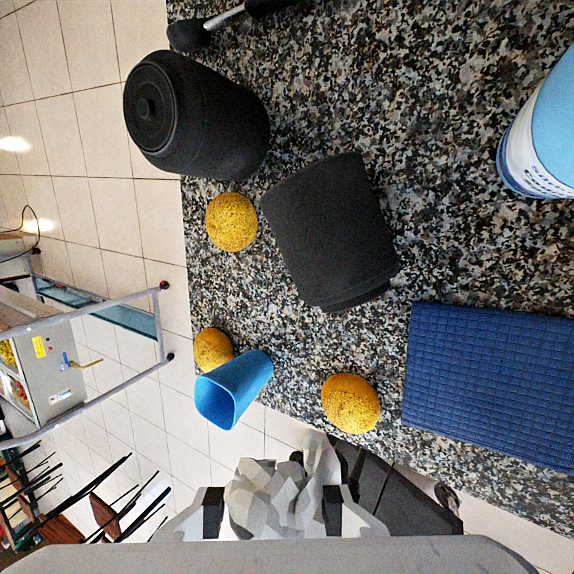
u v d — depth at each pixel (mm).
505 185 234
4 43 2098
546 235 230
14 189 2636
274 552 111
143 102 235
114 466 2958
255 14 274
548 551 1227
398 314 305
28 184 2489
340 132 283
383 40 247
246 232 342
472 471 313
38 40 1908
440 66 233
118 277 2217
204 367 430
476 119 232
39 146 2246
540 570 1266
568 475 269
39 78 2013
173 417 2392
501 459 295
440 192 257
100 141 1887
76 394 1603
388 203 280
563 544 1190
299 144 306
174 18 336
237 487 158
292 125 304
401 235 282
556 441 259
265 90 307
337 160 213
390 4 238
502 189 236
